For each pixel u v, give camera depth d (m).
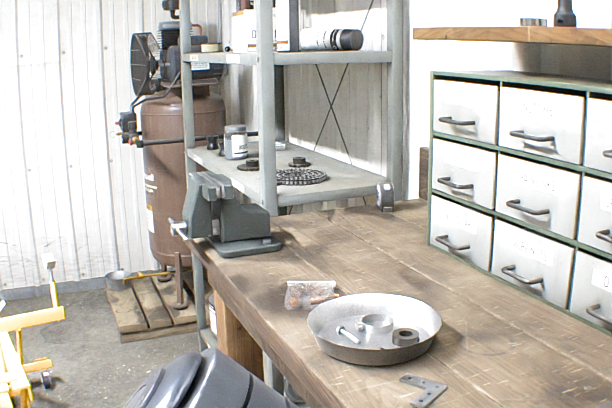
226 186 1.252
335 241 1.370
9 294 3.270
